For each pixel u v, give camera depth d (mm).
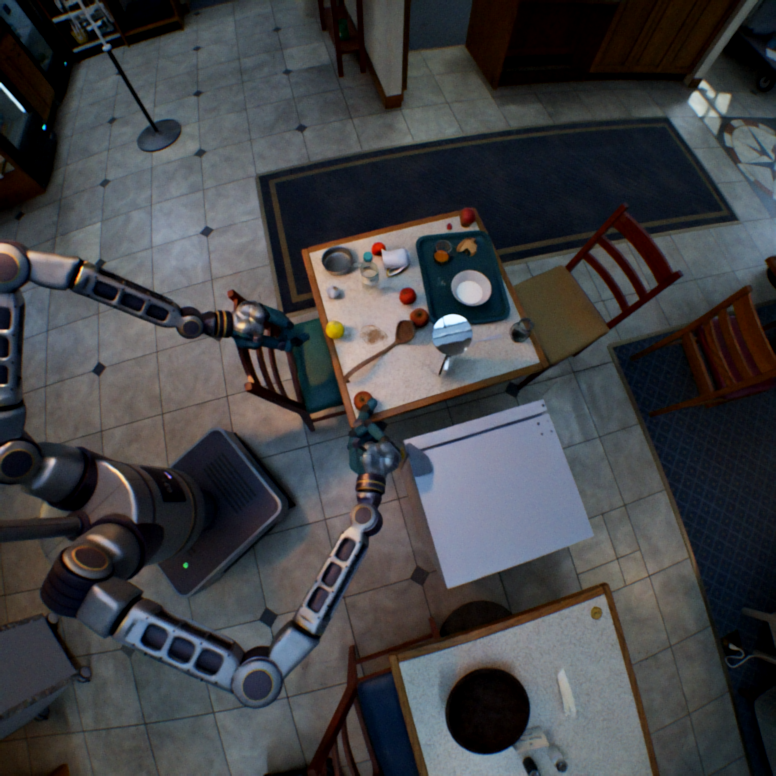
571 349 1619
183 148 2527
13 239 2310
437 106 2674
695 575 1801
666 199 2490
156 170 2468
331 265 1398
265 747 1555
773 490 1929
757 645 1693
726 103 2904
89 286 785
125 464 1045
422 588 1779
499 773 956
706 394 1646
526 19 2450
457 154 2532
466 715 989
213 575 1520
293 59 2832
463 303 1299
